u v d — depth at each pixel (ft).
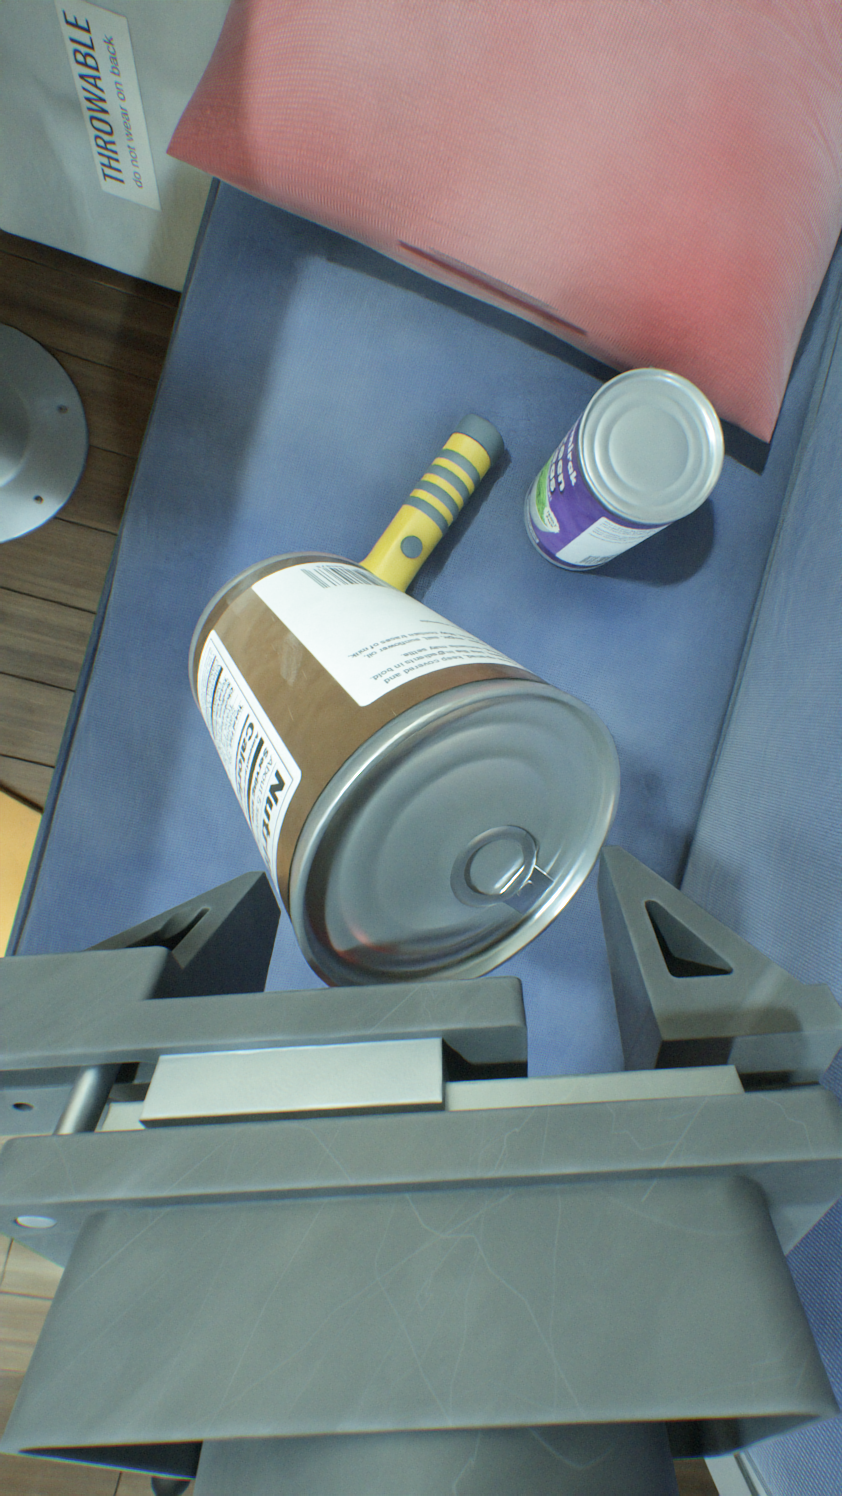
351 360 1.258
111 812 1.272
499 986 0.283
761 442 1.378
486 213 1.027
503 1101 0.267
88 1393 0.196
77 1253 0.227
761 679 1.245
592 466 0.965
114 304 2.667
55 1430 0.190
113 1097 0.302
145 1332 0.206
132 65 1.970
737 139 0.962
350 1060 0.269
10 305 2.617
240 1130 0.243
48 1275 2.769
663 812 1.398
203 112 1.018
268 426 1.249
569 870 0.477
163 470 1.247
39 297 2.630
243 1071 0.269
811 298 1.128
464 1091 0.271
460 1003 0.277
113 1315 0.210
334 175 1.026
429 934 0.422
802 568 1.212
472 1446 0.187
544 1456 0.190
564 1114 0.238
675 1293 0.203
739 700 1.302
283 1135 0.240
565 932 1.420
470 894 0.414
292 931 1.352
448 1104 0.268
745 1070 0.360
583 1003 1.436
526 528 1.306
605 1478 0.193
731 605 1.382
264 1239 0.224
